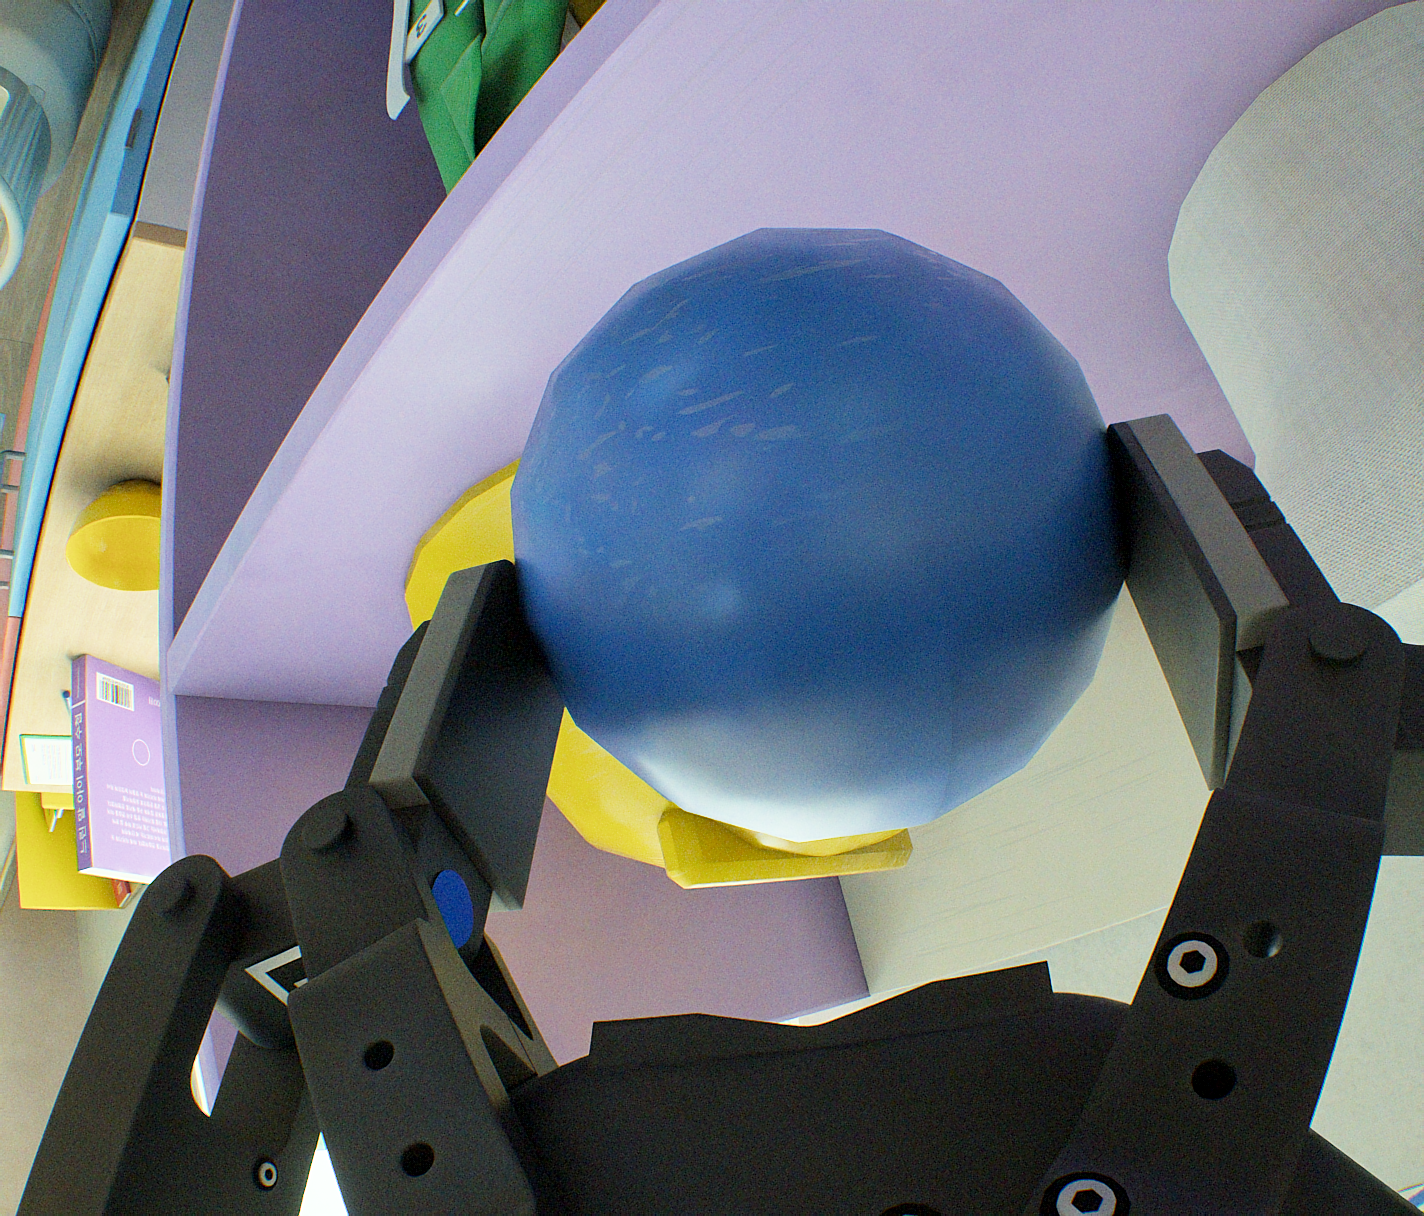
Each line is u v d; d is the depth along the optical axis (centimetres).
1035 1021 5.6
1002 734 9.8
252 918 8.7
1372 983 34.8
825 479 8.6
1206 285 22.6
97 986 274.3
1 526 189.4
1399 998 33.7
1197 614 8.3
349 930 7.5
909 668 9.0
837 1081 5.6
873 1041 5.8
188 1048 7.3
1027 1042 5.4
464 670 10.3
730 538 8.8
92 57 85.6
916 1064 5.6
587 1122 5.8
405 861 8.0
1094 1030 5.4
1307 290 18.7
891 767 9.6
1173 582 9.0
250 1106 8.5
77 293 59.5
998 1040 5.5
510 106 38.5
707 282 9.8
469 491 27.0
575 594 9.9
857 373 8.8
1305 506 18.0
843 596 8.7
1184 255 23.2
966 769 10.0
